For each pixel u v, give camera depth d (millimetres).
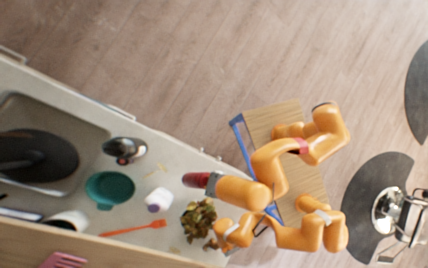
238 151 1905
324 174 2345
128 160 846
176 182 987
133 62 1508
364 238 2743
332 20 2125
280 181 600
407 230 2378
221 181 590
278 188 602
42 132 777
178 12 1579
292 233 848
